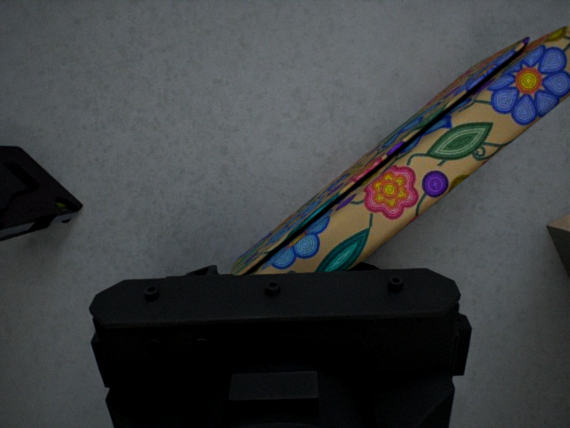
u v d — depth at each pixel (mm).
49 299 315
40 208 262
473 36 294
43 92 303
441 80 296
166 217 308
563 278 305
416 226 305
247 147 303
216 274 167
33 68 302
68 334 317
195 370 165
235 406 131
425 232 305
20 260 313
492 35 293
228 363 153
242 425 130
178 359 162
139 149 305
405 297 146
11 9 299
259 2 295
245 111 301
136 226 309
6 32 300
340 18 295
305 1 294
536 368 311
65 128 305
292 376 136
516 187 301
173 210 308
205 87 300
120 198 308
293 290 152
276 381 135
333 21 295
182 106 302
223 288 154
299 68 298
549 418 313
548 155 299
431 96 297
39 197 271
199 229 308
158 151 305
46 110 304
